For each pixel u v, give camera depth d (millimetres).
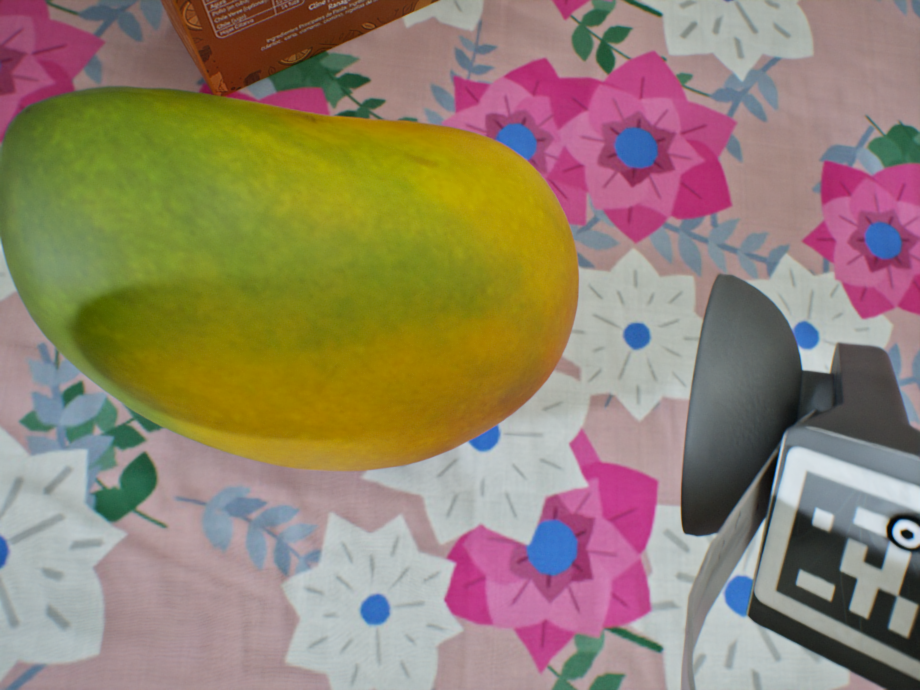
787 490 69
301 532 214
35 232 120
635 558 225
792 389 87
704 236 254
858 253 260
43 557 204
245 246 125
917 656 61
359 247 134
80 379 216
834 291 255
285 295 129
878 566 63
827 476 66
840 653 66
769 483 77
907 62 283
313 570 212
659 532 228
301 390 139
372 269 136
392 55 255
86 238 119
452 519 221
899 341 254
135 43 244
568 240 178
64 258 120
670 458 234
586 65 264
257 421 142
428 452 174
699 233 254
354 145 142
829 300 254
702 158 261
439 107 252
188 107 129
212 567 209
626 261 248
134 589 205
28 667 197
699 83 268
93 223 119
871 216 265
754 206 259
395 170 142
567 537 224
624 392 237
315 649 207
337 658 207
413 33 258
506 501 224
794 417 88
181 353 128
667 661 219
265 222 126
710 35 274
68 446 211
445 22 261
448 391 158
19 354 216
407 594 214
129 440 214
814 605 67
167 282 122
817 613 67
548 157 253
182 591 206
